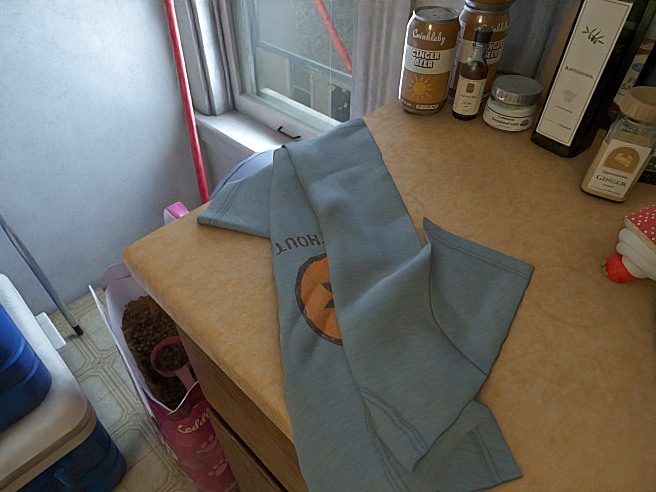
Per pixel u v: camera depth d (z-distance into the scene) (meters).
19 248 1.166
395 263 0.387
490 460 0.274
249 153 1.302
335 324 0.344
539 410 0.300
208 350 0.357
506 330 0.344
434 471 0.268
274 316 0.355
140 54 1.273
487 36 0.513
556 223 0.438
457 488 0.263
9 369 0.744
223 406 0.457
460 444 0.280
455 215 0.446
